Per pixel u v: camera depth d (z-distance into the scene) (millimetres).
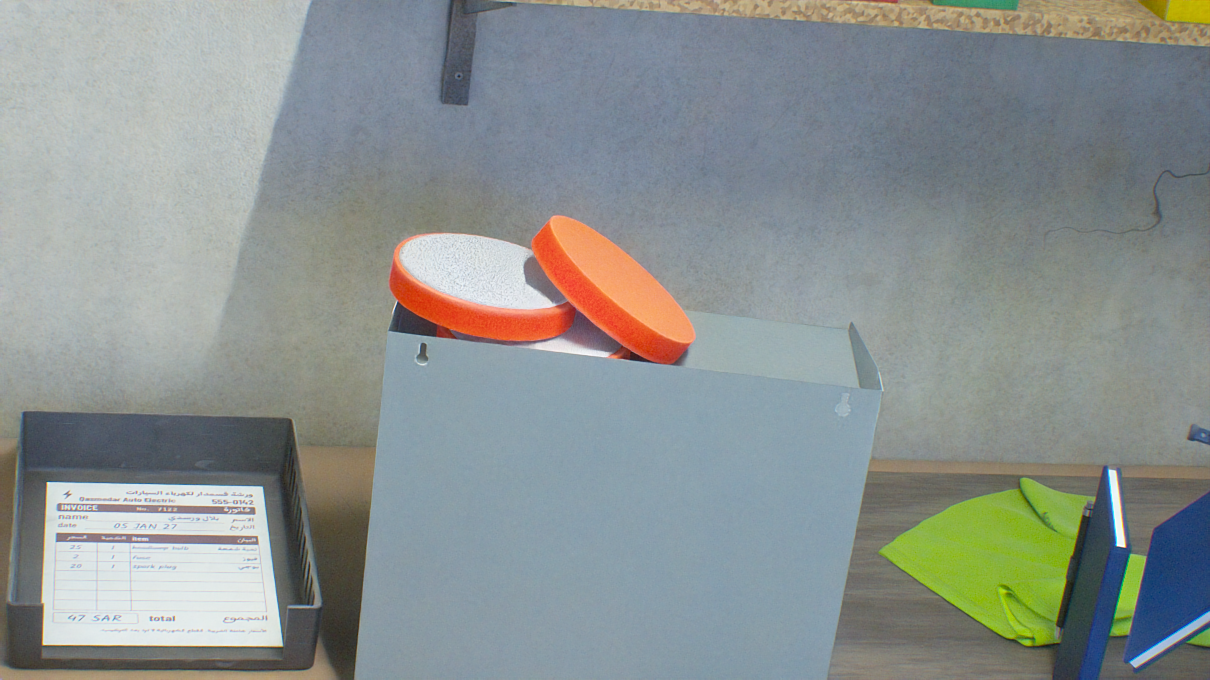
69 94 2116
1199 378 2458
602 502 1818
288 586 2044
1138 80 2297
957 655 2077
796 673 1873
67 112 2123
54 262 2181
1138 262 2385
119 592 2001
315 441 2308
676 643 1866
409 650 1879
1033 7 1967
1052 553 2264
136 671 1901
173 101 2136
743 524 1821
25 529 2080
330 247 2223
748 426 1786
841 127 2263
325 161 2186
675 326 1875
